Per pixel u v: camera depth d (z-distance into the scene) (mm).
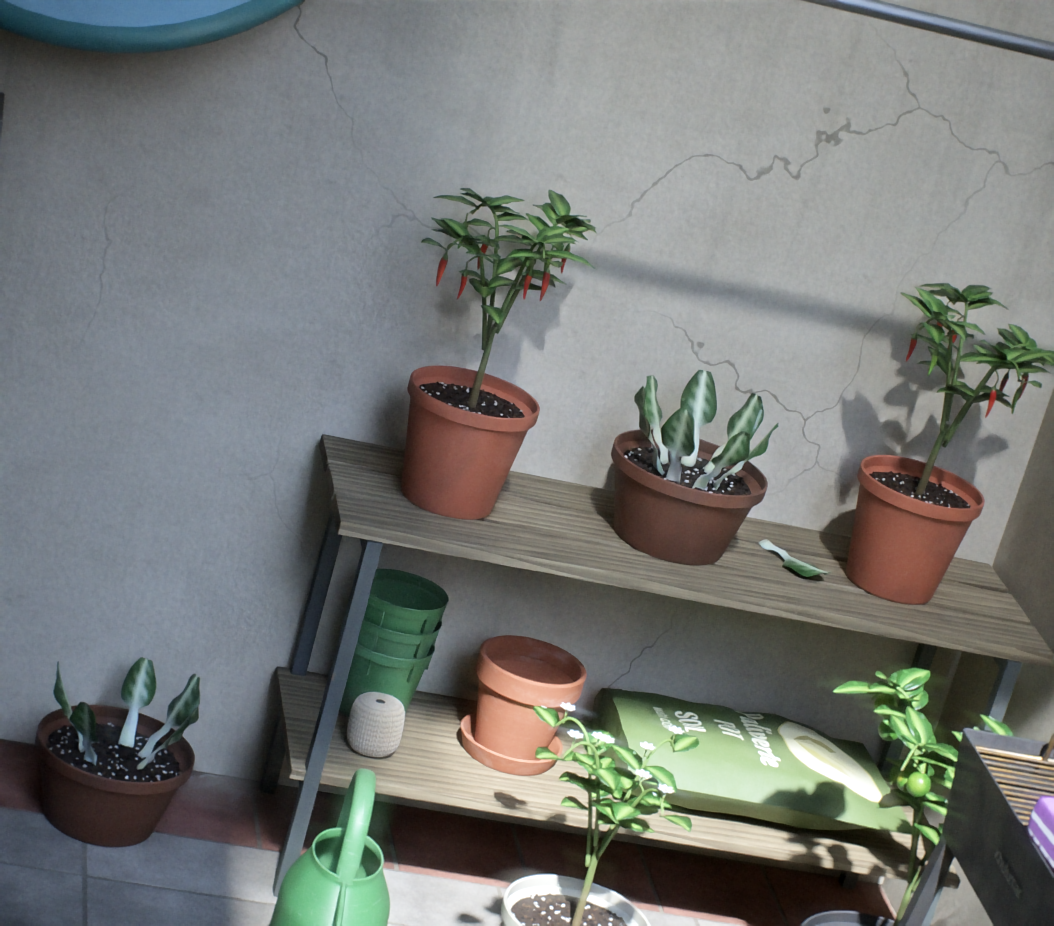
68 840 3928
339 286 3965
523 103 3906
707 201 3998
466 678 4221
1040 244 4096
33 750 4140
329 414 4034
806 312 4082
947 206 4053
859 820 4045
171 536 4068
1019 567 4180
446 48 3861
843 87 3965
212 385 3992
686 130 3954
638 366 4075
